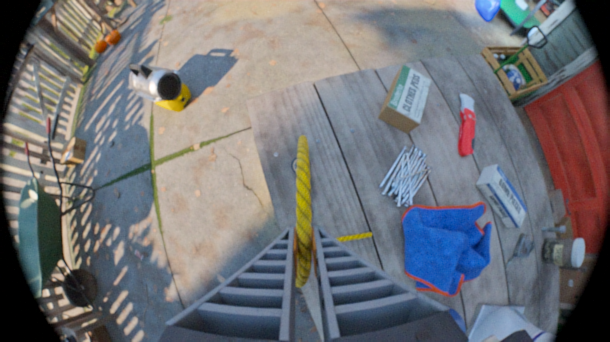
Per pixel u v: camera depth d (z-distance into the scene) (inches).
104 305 32.16
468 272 9.52
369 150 13.22
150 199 42.61
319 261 2.97
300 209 4.13
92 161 45.55
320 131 13.61
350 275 2.60
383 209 12.12
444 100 14.46
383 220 11.92
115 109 50.98
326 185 12.60
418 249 10.05
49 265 18.22
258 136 13.53
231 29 58.69
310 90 14.53
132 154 46.14
